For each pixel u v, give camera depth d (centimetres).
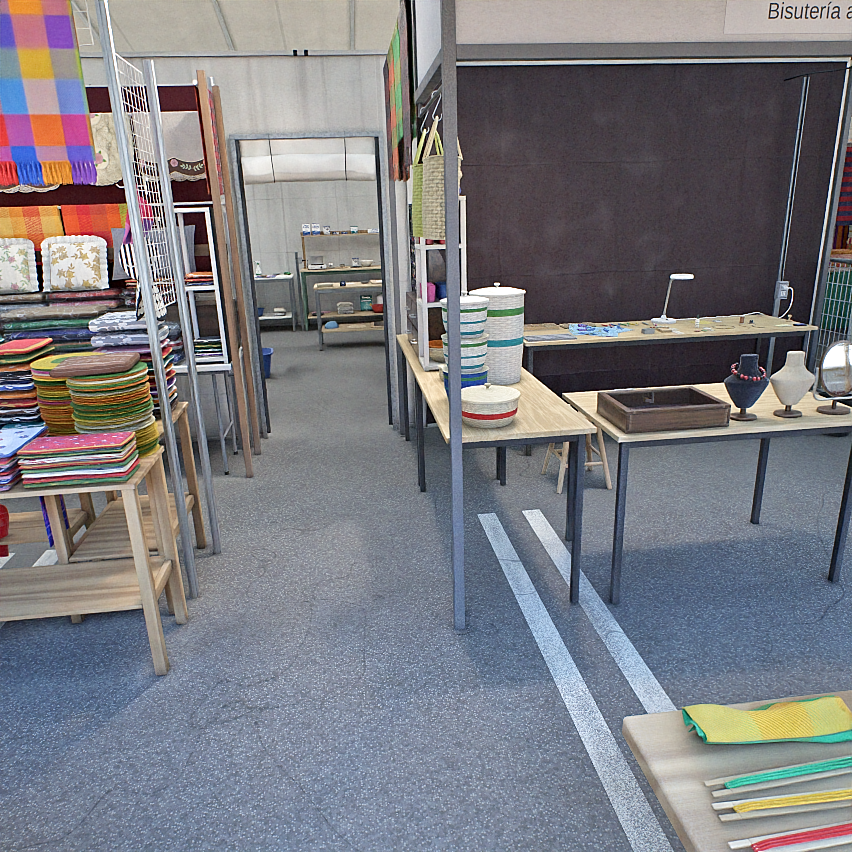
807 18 207.5
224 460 424.9
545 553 315.1
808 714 103.7
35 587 243.4
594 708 215.8
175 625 268.7
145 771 197.2
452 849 169.5
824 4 206.8
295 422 534.2
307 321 971.2
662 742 104.9
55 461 212.0
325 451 464.7
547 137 456.9
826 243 488.3
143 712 221.2
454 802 183.1
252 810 182.8
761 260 501.9
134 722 216.8
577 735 205.0
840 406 269.4
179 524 277.9
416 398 382.6
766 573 291.3
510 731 207.5
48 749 206.8
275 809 182.9
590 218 477.4
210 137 360.5
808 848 85.9
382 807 182.3
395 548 324.9
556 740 203.3
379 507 371.6
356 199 990.9
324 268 958.0
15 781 195.2
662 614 264.6
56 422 248.5
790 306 481.5
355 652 248.0
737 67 458.1
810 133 477.6
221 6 586.4
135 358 238.6
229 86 428.2
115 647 255.9
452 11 194.2
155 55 416.9
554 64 442.6
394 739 206.0
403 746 203.1
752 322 457.0
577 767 193.2
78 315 383.6
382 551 322.4
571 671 233.5
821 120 475.8
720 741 101.1
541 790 185.9
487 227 470.7
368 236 1008.8
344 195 987.3
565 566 302.8
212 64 423.3
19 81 219.7
